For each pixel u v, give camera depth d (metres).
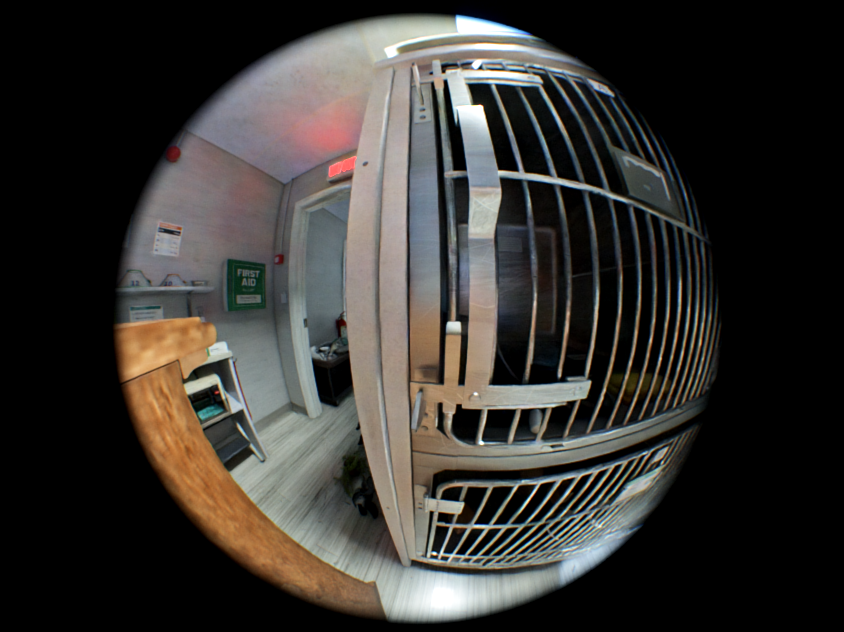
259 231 1.021
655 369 0.083
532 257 0.113
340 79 0.343
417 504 0.191
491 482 0.144
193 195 0.397
